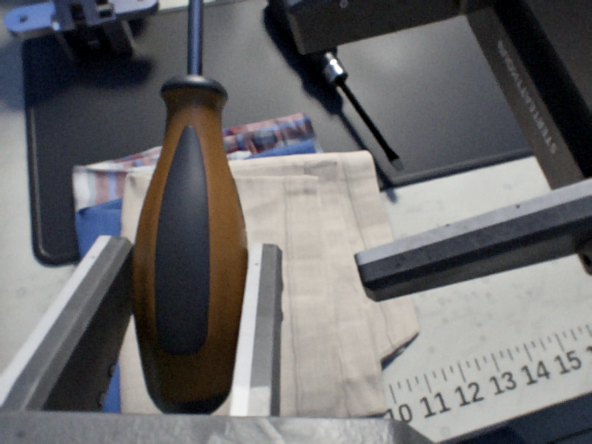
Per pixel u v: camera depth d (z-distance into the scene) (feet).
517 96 0.432
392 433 0.204
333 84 1.146
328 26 0.433
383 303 0.973
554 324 0.998
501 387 0.943
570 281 1.037
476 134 1.162
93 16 1.090
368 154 1.080
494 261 0.304
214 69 1.194
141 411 0.814
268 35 1.246
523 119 0.433
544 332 0.990
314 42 0.449
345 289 0.950
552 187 0.413
